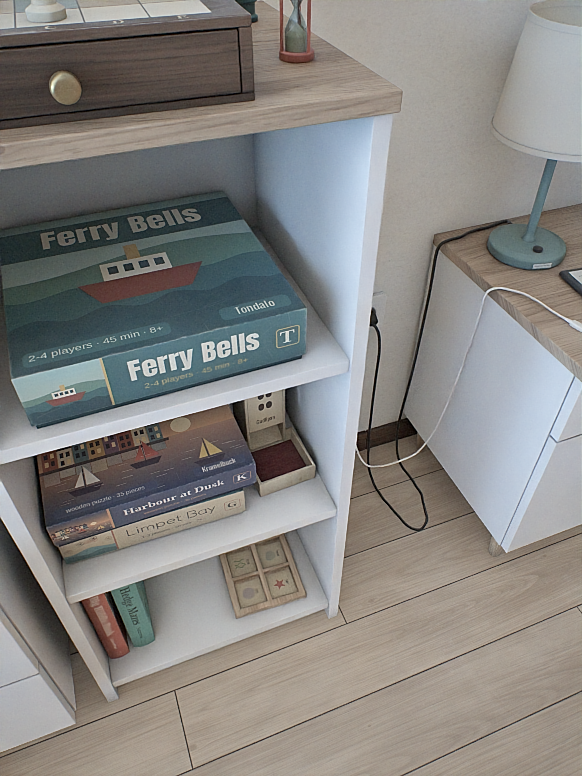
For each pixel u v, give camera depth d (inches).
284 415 36.38
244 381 25.74
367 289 24.15
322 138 23.56
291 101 18.11
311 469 35.40
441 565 46.90
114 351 22.80
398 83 33.87
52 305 24.94
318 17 30.07
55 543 29.70
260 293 25.57
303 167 26.22
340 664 41.42
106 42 15.87
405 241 41.56
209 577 43.67
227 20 16.50
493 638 42.73
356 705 39.52
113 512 29.86
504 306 35.97
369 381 49.94
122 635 38.16
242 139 31.85
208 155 31.74
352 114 18.81
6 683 29.11
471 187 40.59
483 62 34.94
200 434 33.07
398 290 44.36
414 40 32.61
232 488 32.29
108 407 24.39
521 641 42.58
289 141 27.03
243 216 34.83
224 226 29.74
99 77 16.35
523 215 43.14
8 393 25.20
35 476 31.10
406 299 45.27
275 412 35.85
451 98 35.70
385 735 38.23
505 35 34.34
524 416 37.07
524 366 35.86
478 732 38.35
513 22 34.01
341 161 22.46
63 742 37.94
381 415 53.62
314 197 25.89
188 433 33.12
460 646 42.32
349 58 21.32
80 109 16.71
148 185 31.62
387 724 38.69
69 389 22.92
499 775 36.63
